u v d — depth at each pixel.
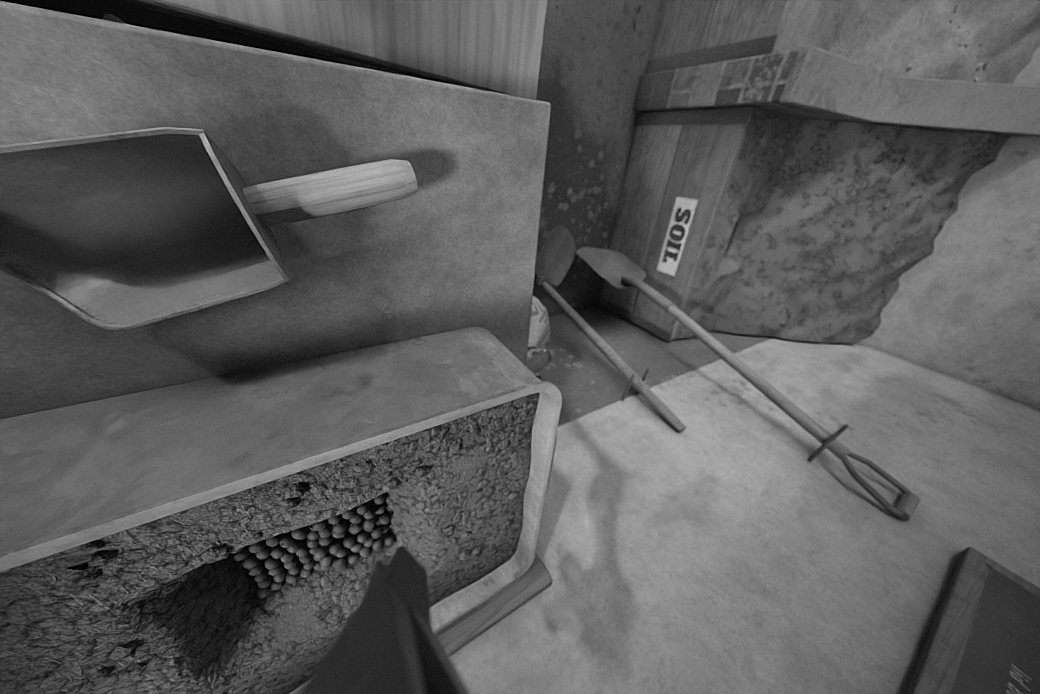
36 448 0.205
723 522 0.714
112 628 0.217
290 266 0.270
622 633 0.533
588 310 1.659
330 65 0.228
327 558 0.337
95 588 0.199
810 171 1.189
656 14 1.147
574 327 1.481
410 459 0.287
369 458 0.263
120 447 0.210
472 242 0.344
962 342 1.304
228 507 0.219
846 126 1.106
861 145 1.131
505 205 0.343
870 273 1.344
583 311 1.644
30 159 0.160
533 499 0.408
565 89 1.105
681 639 0.532
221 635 0.294
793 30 0.916
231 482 0.188
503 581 0.469
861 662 0.523
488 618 0.512
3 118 0.173
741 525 0.711
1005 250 1.179
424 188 0.295
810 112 1.008
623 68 1.177
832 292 1.405
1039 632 0.551
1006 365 1.229
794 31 0.918
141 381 0.255
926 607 0.599
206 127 0.211
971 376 1.303
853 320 1.455
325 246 0.277
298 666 0.344
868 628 0.564
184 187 0.217
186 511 0.205
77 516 0.172
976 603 0.584
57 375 0.229
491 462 0.349
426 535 0.363
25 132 0.179
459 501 0.356
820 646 0.537
